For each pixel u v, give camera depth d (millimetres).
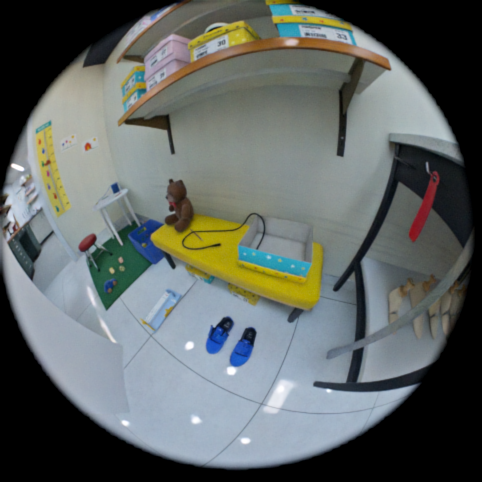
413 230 126
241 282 459
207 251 551
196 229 679
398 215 305
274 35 126
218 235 629
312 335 471
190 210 676
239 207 684
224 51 116
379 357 141
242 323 569
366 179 332
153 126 488
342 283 570
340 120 267
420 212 104
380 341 179
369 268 401
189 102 413
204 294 706
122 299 642
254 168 531
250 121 417
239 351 414
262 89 318
